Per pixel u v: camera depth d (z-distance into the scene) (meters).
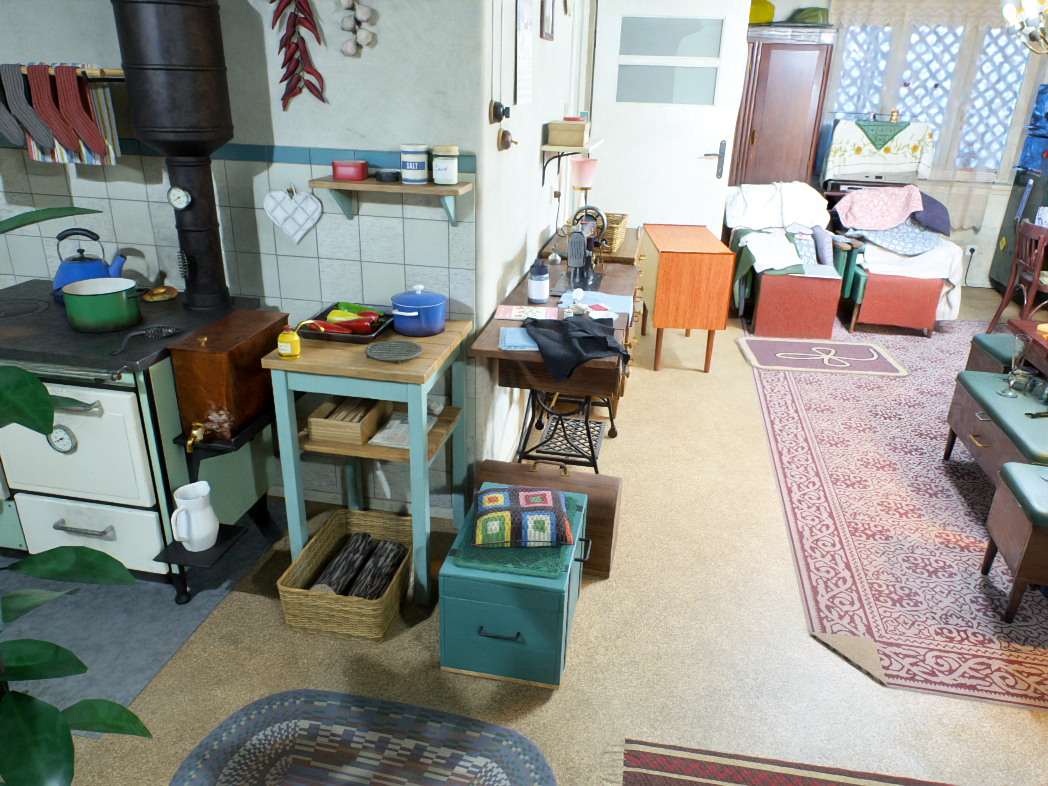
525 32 2.643
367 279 2.500
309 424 2.267
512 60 2.541
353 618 2.139
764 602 2.406
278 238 2.506
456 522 2.727
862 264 4.963
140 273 2.655
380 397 2.107
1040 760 1.871
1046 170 5.379
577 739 1.889
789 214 5.081
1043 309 5.698
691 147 4.809
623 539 2.710
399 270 2.467
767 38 5.354
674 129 4.776
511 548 2.044
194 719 1.912
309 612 2.241
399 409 2.515
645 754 1.848
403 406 2.538
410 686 2.035
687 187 4.905
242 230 2.519
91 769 1.769
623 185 4.934
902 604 2.408
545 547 2.049
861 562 2.612
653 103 4.735
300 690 2.004
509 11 2.430
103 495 2.128
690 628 2.282
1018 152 5.962
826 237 4.828
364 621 2.141
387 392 2.096
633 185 4.929
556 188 3.770
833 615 2.348
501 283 2.722
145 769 1.773
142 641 2.160
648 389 4.014
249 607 2.312
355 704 1.967
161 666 2.073
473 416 2.619
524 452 2.923
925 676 2.117
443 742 1.863
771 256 4.771
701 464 3.253
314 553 2.381
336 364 2.075
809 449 3.402
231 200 2.486
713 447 3.406
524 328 2.395
